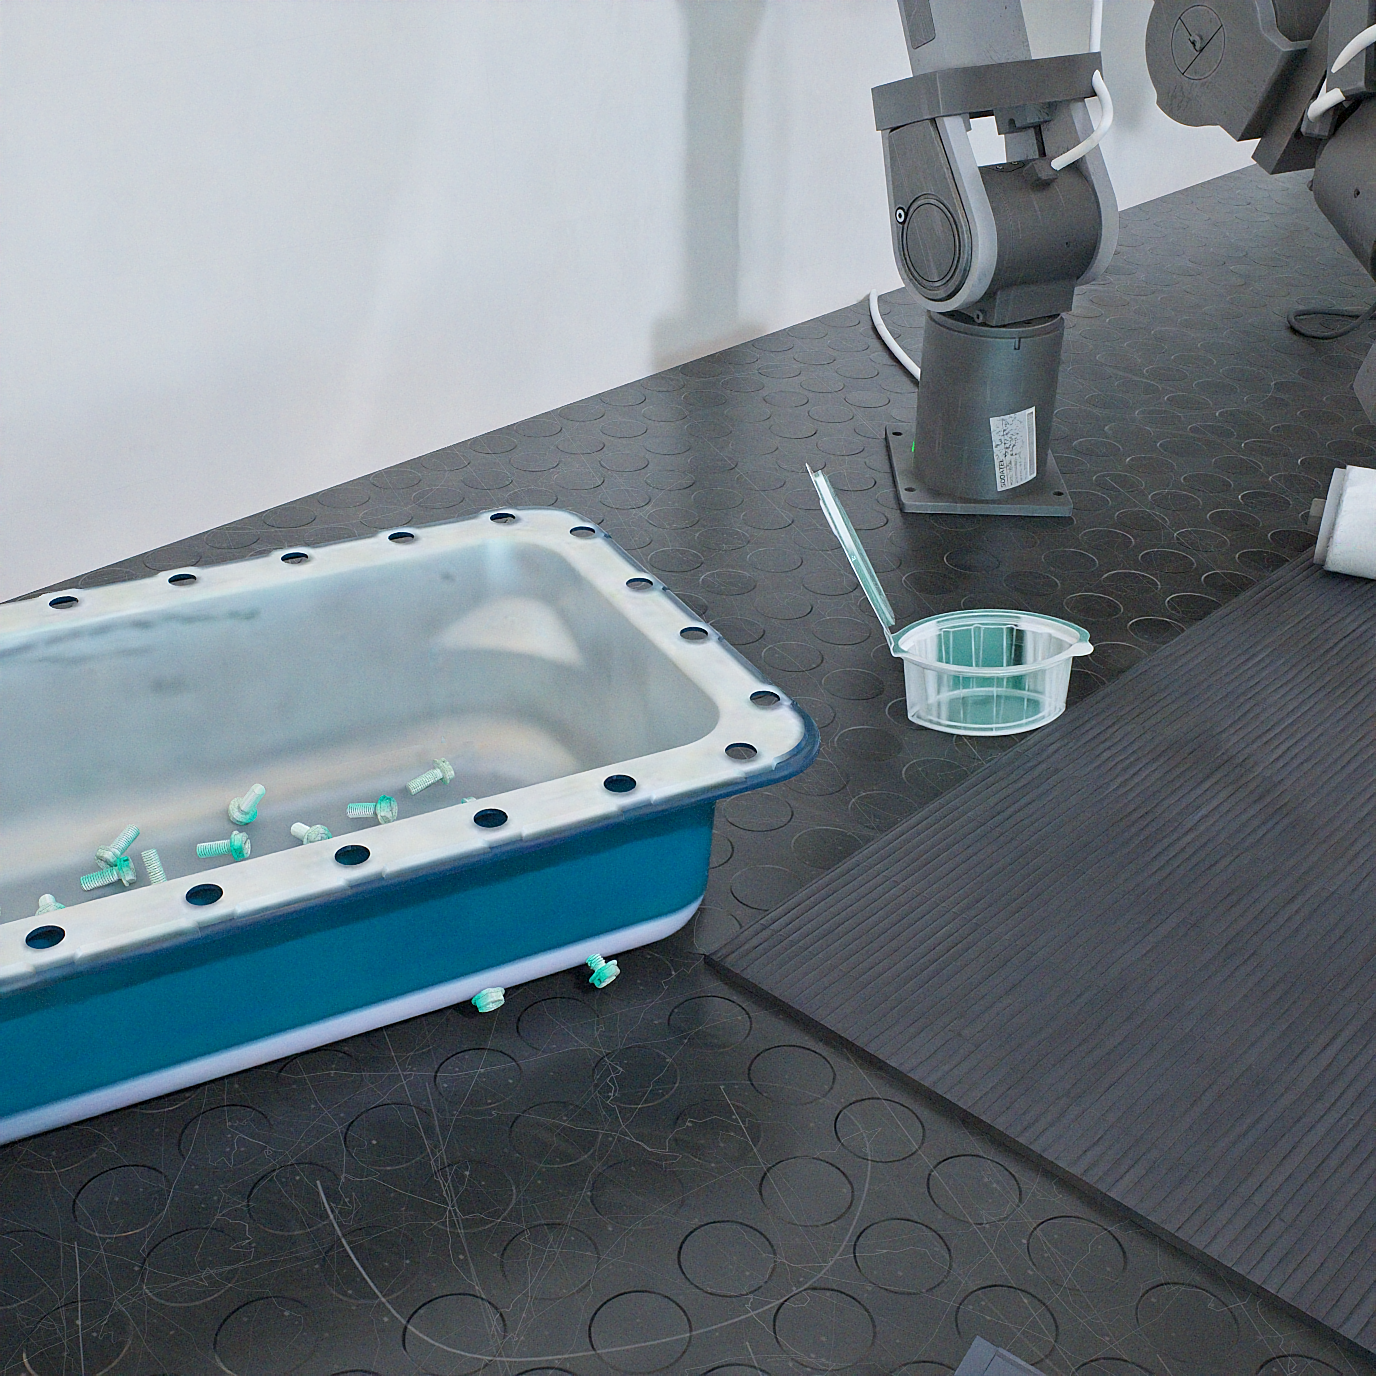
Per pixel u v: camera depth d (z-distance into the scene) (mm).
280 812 604
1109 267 1182
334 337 843
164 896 433
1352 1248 445
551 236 924
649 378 982
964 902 566
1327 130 610
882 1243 448
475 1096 491
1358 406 967
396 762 625
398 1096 490
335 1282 434
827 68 1039
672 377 984
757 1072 501
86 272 737
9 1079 446
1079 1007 523
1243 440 921
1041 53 1197
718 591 759
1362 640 725
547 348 951
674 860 519
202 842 589
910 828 601
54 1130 476
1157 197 1385
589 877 507
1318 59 613
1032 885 574
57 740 570
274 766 609
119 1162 467
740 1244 447
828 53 1035
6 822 572
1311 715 672
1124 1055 505
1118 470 883
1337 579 773
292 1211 453
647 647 559
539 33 870
